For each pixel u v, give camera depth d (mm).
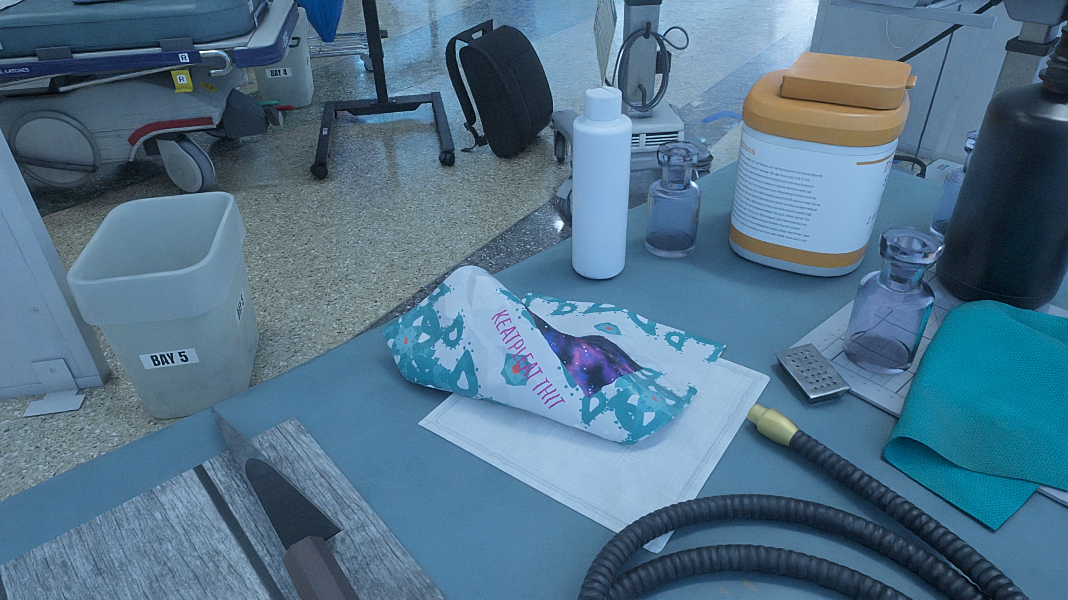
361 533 419
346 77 3758
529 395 478
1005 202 535
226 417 510
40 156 2391
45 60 2220
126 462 475
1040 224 528
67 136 2374
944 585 370
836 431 479
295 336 1826
